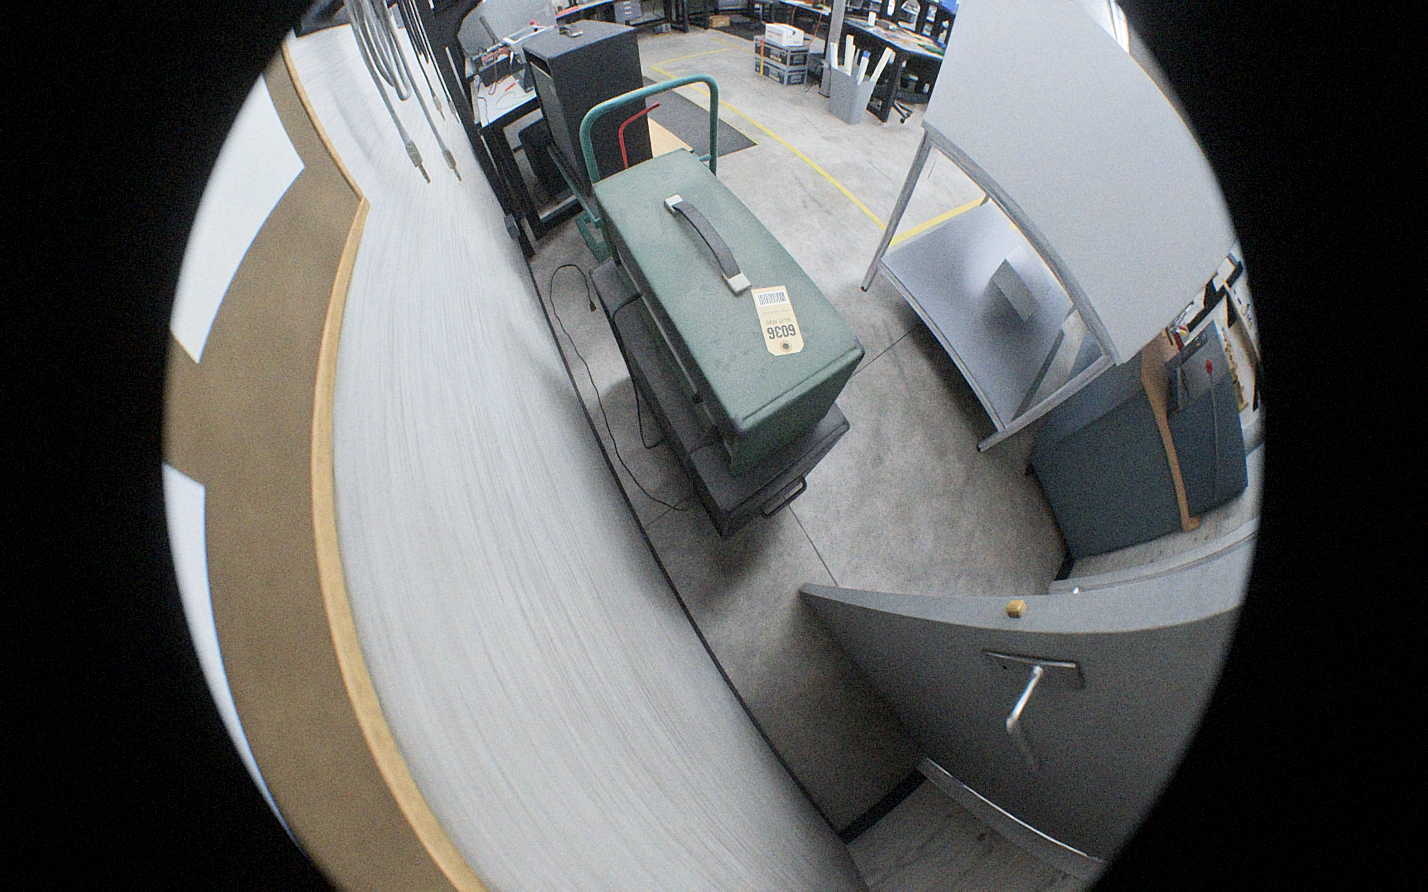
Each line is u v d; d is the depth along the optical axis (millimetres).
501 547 273
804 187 1820
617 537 771
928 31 2225
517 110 968
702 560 1205
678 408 729
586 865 107
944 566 1162
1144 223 235
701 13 3314
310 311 95
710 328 494
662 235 557
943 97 630
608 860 123
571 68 583
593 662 318
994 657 252
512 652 203
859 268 1610
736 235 554
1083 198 405
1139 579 495
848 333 491
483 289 575
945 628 340
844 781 912
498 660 182
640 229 564
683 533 1235
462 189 644
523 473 416
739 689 1059
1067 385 743
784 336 488
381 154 214
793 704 1034
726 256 507
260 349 51
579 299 1565
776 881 245
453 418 285
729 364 476
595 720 246
